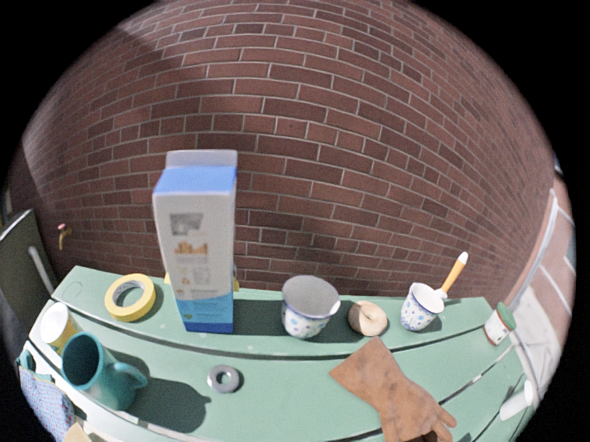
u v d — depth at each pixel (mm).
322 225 721
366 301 376
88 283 288
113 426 105
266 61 357
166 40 210
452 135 461
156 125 443
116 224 641
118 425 112
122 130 413
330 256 806
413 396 204
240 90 419
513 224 699
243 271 830
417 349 305
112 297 267
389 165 579
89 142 383
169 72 322
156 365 216
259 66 368
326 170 598
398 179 609
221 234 194
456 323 371
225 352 274
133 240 699
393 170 589
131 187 561
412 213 694
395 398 208
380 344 296
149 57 243
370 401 213
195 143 511
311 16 215
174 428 148
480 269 945
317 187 633
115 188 546
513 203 595
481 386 194
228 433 165
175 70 324
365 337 327
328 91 430
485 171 523
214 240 196
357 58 335
